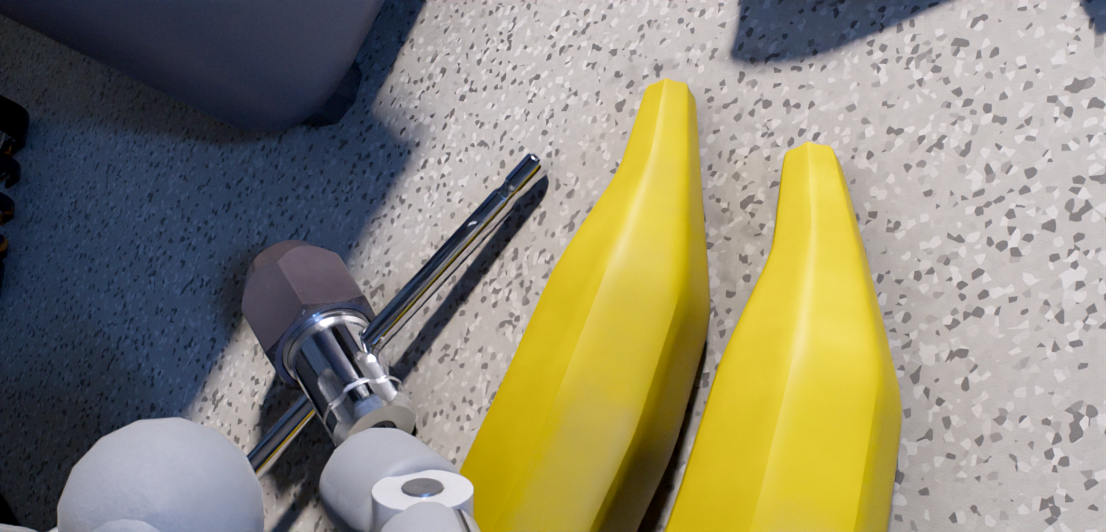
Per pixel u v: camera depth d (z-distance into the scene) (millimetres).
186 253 384
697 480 195
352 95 349
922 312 213
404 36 344
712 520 190
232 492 127
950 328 209
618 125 277
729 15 265
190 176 398
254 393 336
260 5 310
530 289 279
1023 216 207
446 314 295
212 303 365
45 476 397
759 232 242
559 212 280
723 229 248
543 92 297
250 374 340
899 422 202
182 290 378
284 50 319
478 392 279
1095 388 190
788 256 211
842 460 189
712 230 250
